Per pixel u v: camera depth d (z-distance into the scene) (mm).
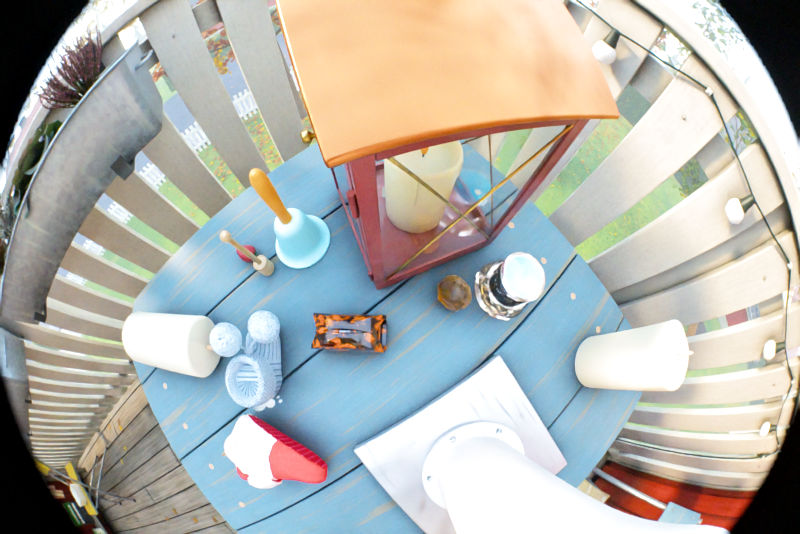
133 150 196
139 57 129
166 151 367
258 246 324
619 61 184
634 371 185
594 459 249
